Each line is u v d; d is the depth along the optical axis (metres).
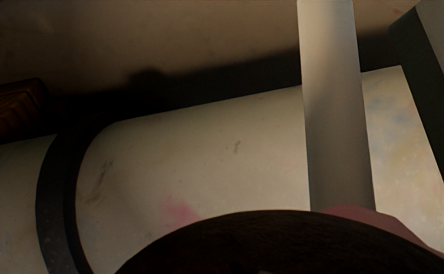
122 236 0.276
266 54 0.313
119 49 0.326
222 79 0.322
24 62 0.339
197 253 0.056
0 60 0.341
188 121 0.280
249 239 0.056
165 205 0.271
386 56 0.303
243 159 0.264
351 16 0.084
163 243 0.058
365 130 0.077
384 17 0.297
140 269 0.057
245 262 0.055
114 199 0.277
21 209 0.290
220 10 0.310
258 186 0.261
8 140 0.325
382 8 0.295
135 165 0.278
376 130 0.250
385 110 0.252
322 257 0.055
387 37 0.299
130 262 0.058
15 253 0.290
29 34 0.333
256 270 0.054
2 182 0.296
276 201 0.259
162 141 0.278
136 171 0.277
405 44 0.056
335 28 0.082
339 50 0.080
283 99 0.271
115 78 0.332
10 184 0.295
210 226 0.058
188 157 0.271
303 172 0.256
